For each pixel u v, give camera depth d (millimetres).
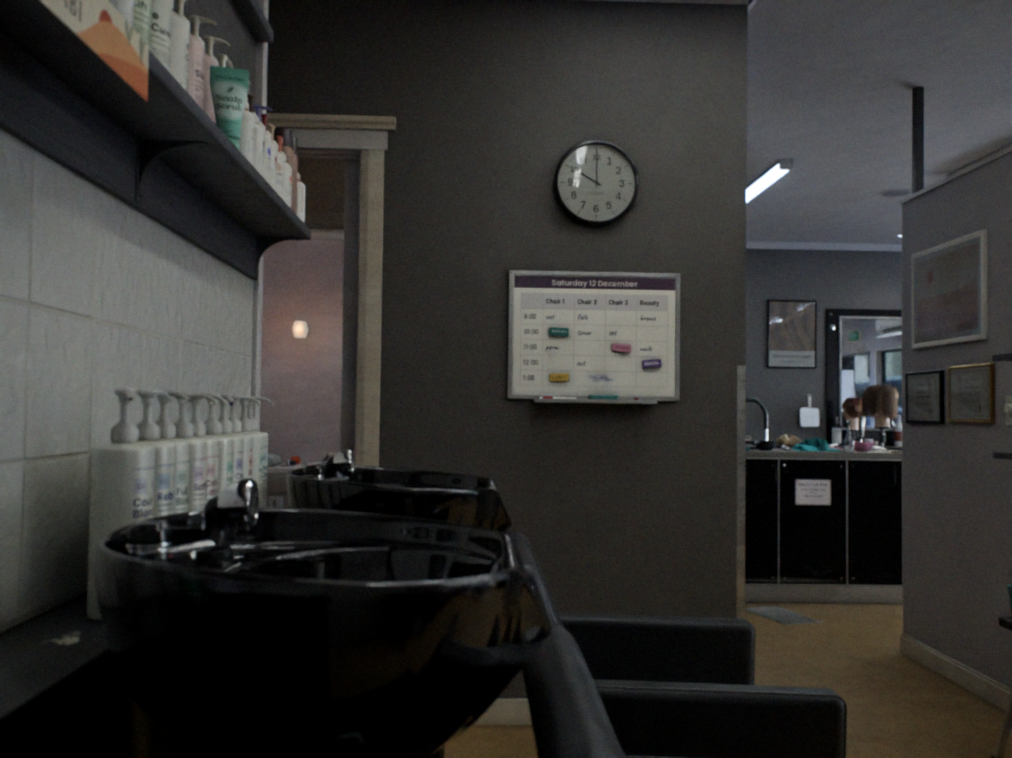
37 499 1232
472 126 3387
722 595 3363
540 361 3355
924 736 3260
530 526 3345
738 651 2333
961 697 3720
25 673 973
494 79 3396
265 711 832
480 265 3371
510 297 3355
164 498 1316
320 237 8312
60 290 1291
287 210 2126
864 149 5488
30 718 889
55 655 1043
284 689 822
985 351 3748
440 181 3376
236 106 1706
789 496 5538
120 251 1507
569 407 3365
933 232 4183
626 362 3367
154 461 1266
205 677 825
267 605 806
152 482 1256
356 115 3372
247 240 2307
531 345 3356
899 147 5441
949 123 4989
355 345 3454
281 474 7459
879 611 5320
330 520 1322
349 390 3447
